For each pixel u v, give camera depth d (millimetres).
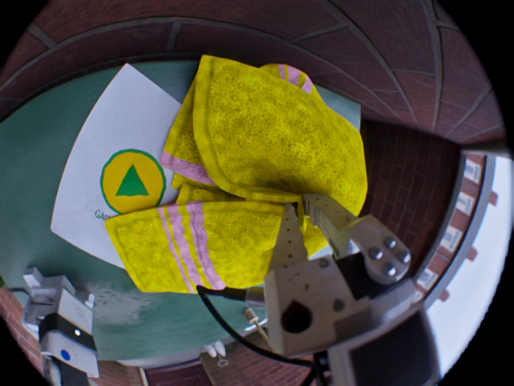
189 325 220
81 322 70
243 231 146
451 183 367
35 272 65
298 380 992
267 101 94
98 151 99
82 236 106
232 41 130
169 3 54
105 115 92
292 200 116
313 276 59
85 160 94
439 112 144
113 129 100
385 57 92
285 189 150
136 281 142
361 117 702
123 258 131
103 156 102
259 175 141
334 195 106
